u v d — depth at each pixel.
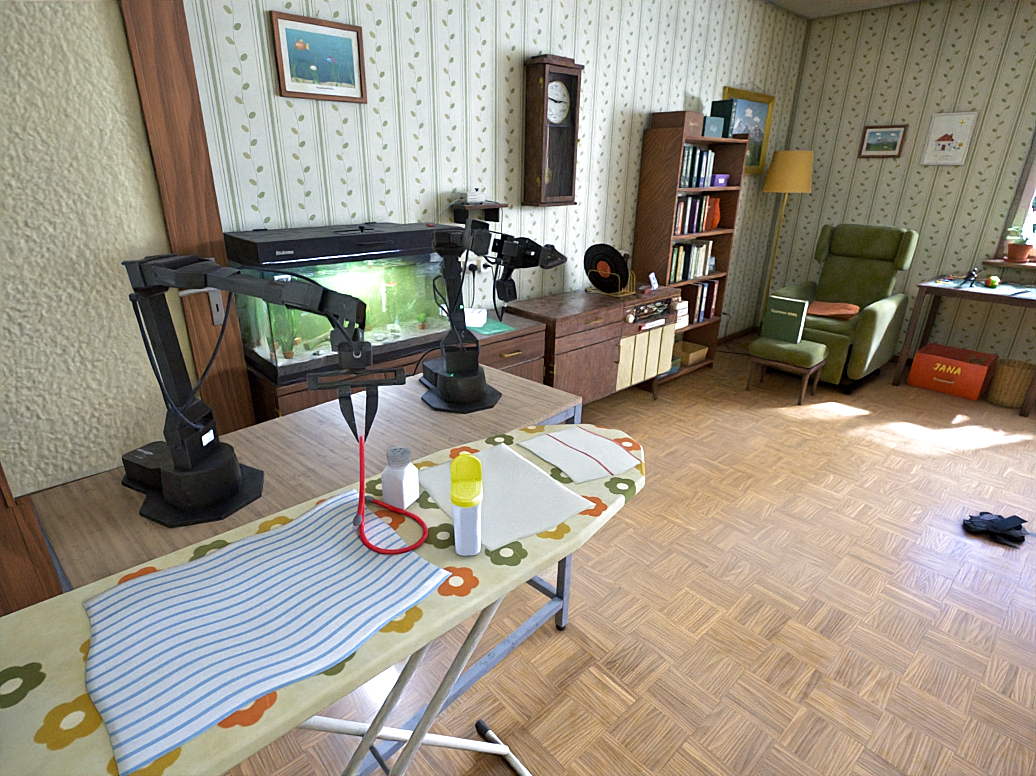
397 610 0.720
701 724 1.517
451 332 1.457
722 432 3.203
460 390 1.443
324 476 1.130
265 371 1.960
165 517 0.980
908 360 4.310
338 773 1.387
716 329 4.133
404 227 2.170
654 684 1.634
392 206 2.395
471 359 1.471
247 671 0.631
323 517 0.909
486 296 2.893
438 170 2.495
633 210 3.504
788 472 2.785
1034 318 3.724
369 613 0.715
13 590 1.661
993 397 3.614
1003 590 2.011
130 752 0.543
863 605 1.937
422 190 2.470
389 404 1.476
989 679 1.658
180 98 1.616
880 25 3.965
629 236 3.551
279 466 1.167
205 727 0.568
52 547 0.977
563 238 3.154
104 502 1.038
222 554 0.820
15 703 0.593
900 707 1.569
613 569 2.101
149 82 1.556
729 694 1.604
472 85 2.489
